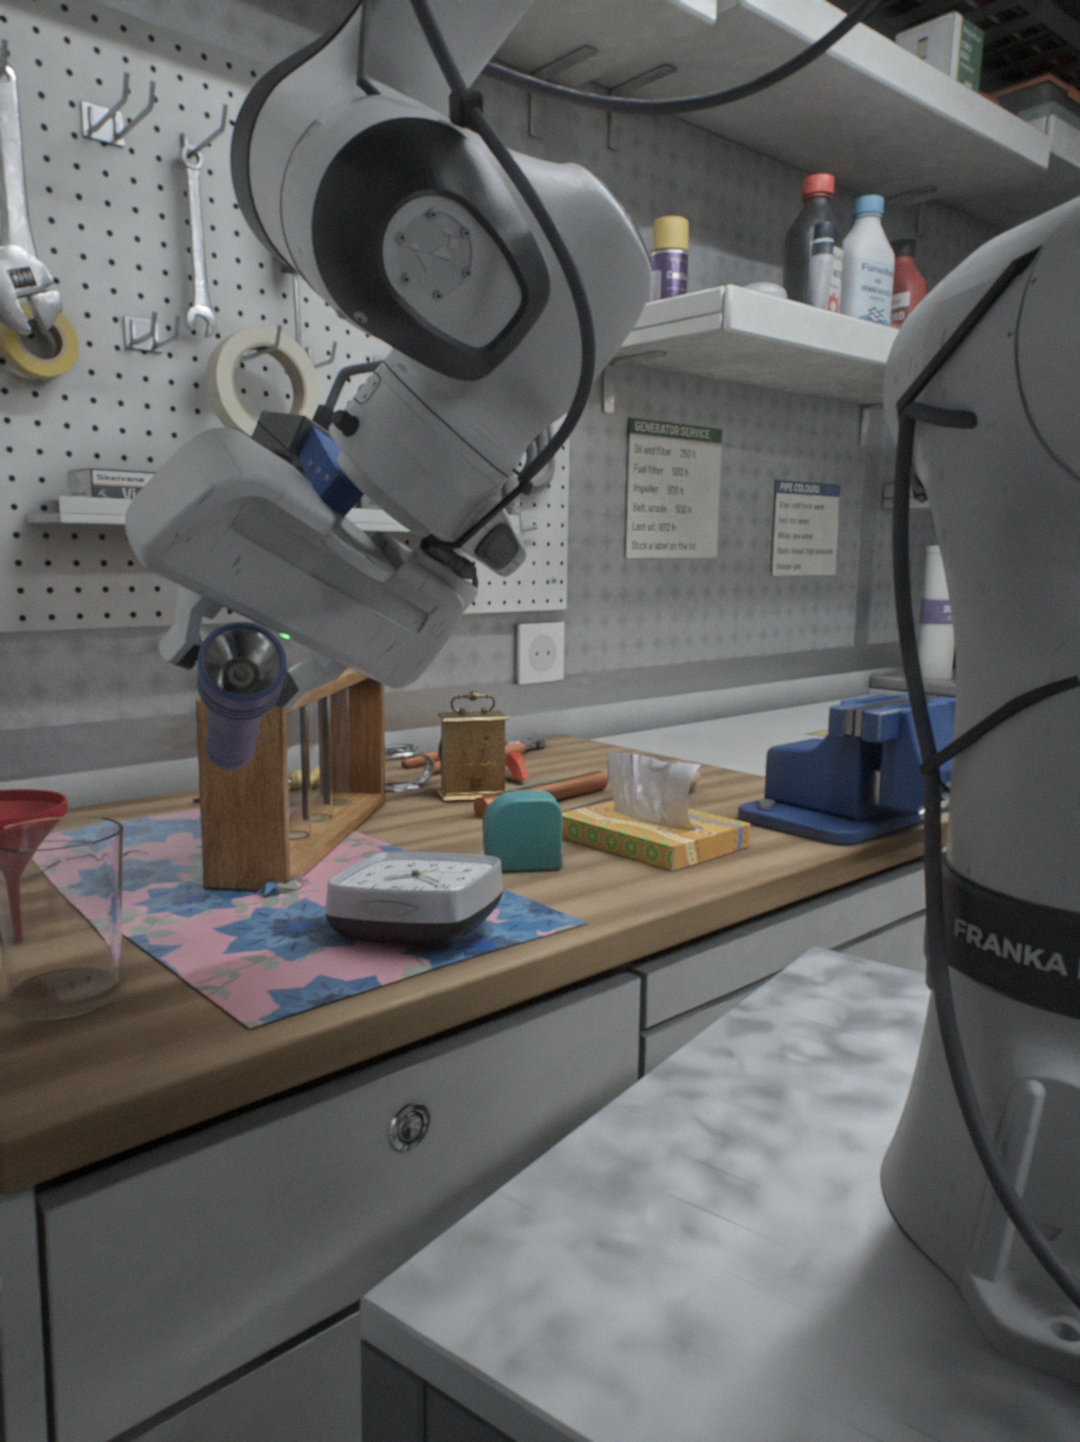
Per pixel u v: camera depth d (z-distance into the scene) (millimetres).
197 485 489
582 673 1504
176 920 737
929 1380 336
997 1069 365
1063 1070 351
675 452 1569
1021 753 360
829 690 1939
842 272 1548
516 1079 703
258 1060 555
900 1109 493
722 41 1264
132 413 1018
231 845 793
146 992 623
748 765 1318
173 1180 545
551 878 842
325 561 553
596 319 507
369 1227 636
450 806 1069
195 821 997
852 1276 381
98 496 931
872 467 1933
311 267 455
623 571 1534
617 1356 342
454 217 439
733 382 1634
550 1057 722
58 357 941
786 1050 548
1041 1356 340
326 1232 615
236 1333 583
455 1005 642
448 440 514
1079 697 344
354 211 429
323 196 431
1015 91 1765
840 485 1868
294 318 1089
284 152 468
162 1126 524
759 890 843
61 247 960
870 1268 385
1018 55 1823
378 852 902
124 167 987
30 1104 500
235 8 1060
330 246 438
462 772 1087
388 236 434
